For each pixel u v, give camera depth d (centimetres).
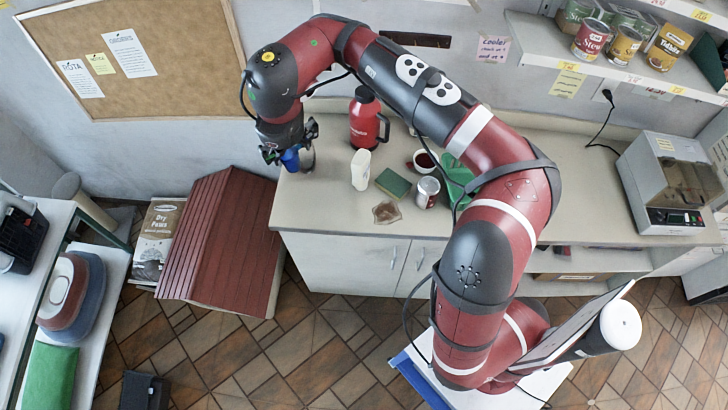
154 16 88.4
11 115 127.7
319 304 175.4
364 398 151.0
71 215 123.1
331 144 115.5
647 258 136.6
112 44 96.0
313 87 52.5
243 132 139.0
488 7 85.1
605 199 105.5
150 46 98.2
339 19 50.0
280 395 150.5
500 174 42.4
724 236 120.8
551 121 117.0
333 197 104.7
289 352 161.9
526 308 67.7
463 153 47.7
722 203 99.7
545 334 62.8
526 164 42.3
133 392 138.4
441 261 42.7
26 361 139.1
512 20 80.1
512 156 43.9
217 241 140.0
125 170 169.6
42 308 131.0
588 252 138.9
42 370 123.6
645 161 95.4
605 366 154.4
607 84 100.7
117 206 203.7
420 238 99.9
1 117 124.7
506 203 38.7
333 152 113.7
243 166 161.0
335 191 105.8
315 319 171.2
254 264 144.7
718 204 101.0
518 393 89.9
